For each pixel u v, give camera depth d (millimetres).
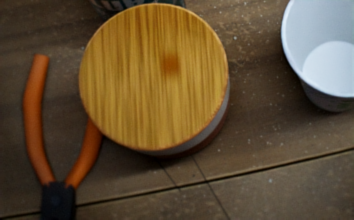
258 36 549
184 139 416
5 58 562
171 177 519
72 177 512
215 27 554
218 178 519
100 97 428
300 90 532
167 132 418
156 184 518
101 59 436
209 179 517
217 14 558
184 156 523
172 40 436
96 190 520
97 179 523
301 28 482
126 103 426
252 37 549
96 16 567
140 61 434
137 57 435
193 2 563
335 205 501
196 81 426
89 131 522
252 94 534
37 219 516
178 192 514
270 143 521
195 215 507
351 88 523
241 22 554
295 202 504
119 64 434
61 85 550
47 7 573
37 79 539
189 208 510
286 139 520
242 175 516
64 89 549
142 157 526
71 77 551
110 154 528
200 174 518
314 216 499
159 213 510
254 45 547
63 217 503
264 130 524
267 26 551
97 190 520
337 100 455
